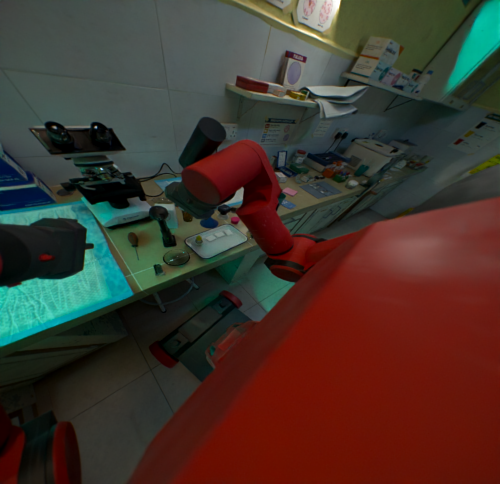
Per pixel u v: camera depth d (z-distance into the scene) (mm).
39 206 601
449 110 1797
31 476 132
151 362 1002
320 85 922
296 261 330
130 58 509
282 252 348
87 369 930
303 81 853
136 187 522
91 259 506
